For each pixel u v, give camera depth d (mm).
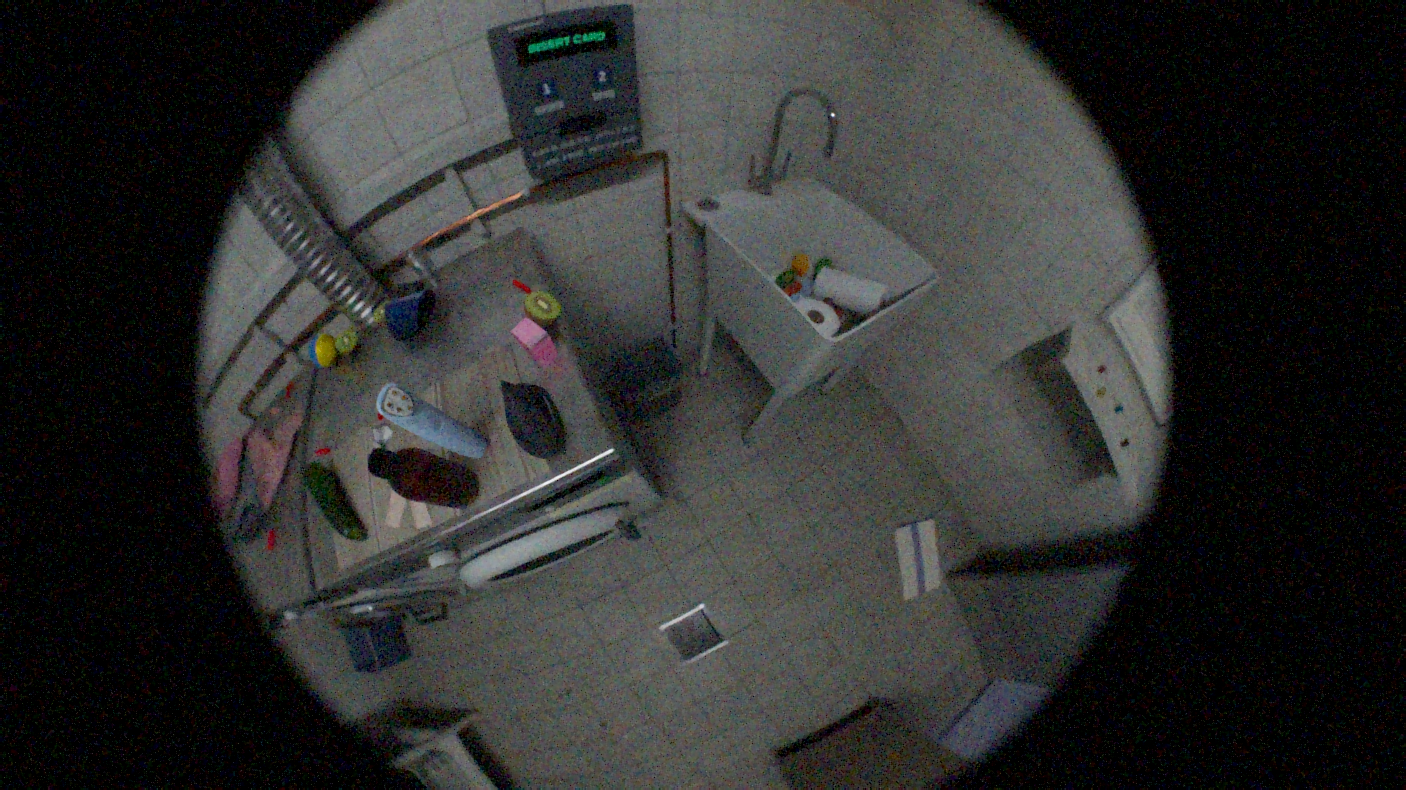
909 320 1084
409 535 262
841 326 951
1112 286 266
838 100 648
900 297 824
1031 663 372
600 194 647
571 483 339
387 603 396
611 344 1173
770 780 538
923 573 979
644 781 553
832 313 678
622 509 624
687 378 1476
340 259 304
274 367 345
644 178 667
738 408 1400
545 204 593
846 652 855
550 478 314
